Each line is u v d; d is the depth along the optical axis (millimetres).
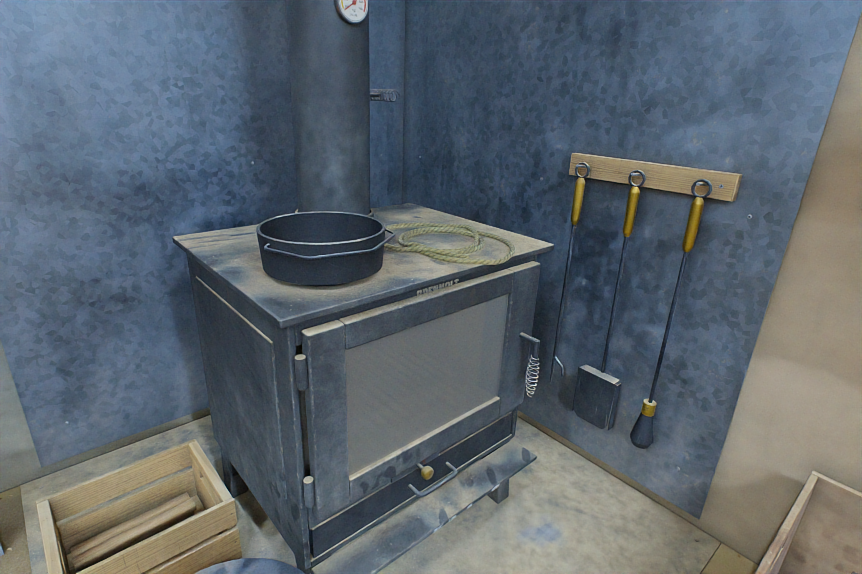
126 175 1136
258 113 1292
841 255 854
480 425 1020
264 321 724
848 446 906
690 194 973
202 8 1137
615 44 1039
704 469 1092
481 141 1375
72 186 1075
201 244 908
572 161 1153
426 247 885
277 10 1247
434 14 1405
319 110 903
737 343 984
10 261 1043
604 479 1297
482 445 1099
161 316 1283
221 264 811
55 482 1216
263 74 1271
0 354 1104
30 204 1036
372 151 1563
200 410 1469
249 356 799
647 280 1098
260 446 860
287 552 1058
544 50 1167
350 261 713
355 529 892
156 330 1285
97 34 1026
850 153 817
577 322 1263
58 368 1162
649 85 1005
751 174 904
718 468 1098
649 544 1112
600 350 1229
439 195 1554
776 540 779
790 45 822
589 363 1263
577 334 1271
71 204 1083
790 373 952
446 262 865
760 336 977
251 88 1262
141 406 1319
